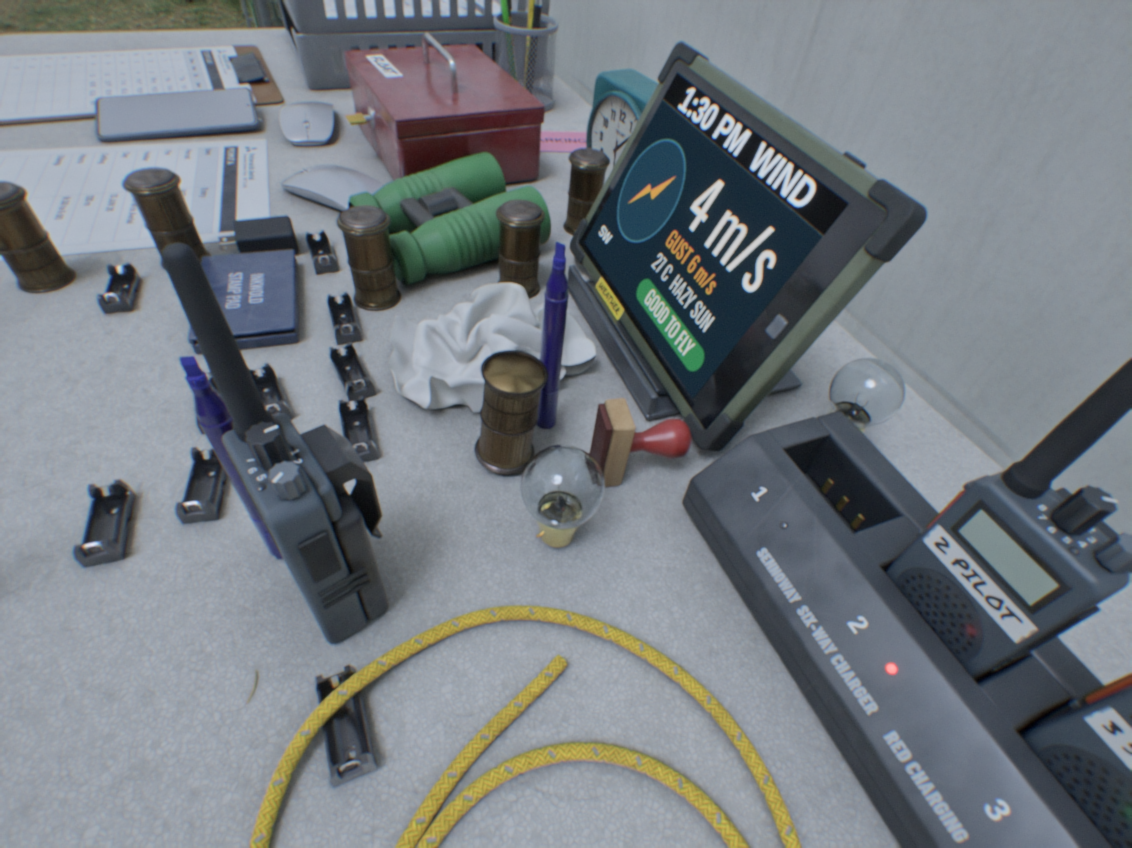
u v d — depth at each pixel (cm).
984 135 47.3
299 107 69.4
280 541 22.7
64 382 40.7
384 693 29.1
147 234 53.2
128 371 41.9
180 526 34.2
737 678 31.1
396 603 32.2
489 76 65.5
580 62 102.2
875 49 53.6
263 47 88.1
